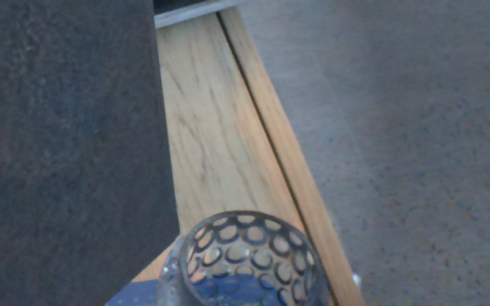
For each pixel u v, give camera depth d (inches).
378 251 75.72
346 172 79.88
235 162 34.12
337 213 77.56
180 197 33.18
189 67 36.48
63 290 21.93
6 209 19.93
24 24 18.63
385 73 86.23
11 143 19.42
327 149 81.12
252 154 34.35
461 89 85.64
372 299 73.28
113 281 23.01
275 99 35.89
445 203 78.58
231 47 37.38
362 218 77.39
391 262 75.20
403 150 81.45
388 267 74.93
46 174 20.35
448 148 81.80
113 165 21.65
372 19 89.94
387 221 77.34
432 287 74.08
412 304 73.18
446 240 76.56
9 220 20.09
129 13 20.42
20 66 18.92
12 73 18.84
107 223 22.17
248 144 34.59
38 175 20.21
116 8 20.11
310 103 83.83
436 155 81.32
